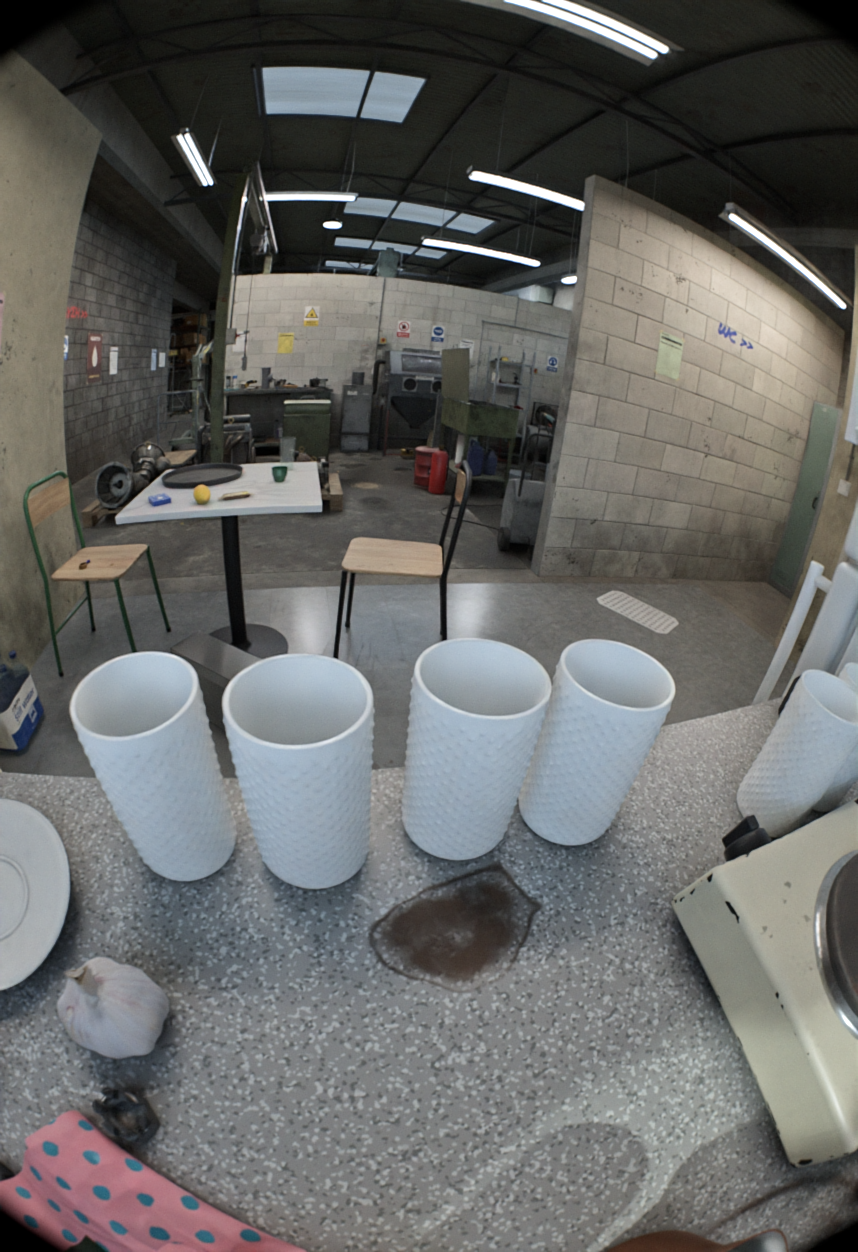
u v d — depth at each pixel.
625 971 0.209
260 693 0.238
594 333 2.307
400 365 5.615
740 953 0.170
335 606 2.442
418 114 2.789
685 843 0.293
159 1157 0.079
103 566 1.591
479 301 5.822
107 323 4.448
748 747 0.389
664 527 3.141
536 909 0.249
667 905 0.248
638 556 3.207
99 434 5.071
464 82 2.078
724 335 2.437
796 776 0.265
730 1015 0.160
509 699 0.283
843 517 2.007
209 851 0.230
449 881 0.263
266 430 6.101
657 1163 0.096
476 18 1.059
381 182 4.854
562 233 5.409
